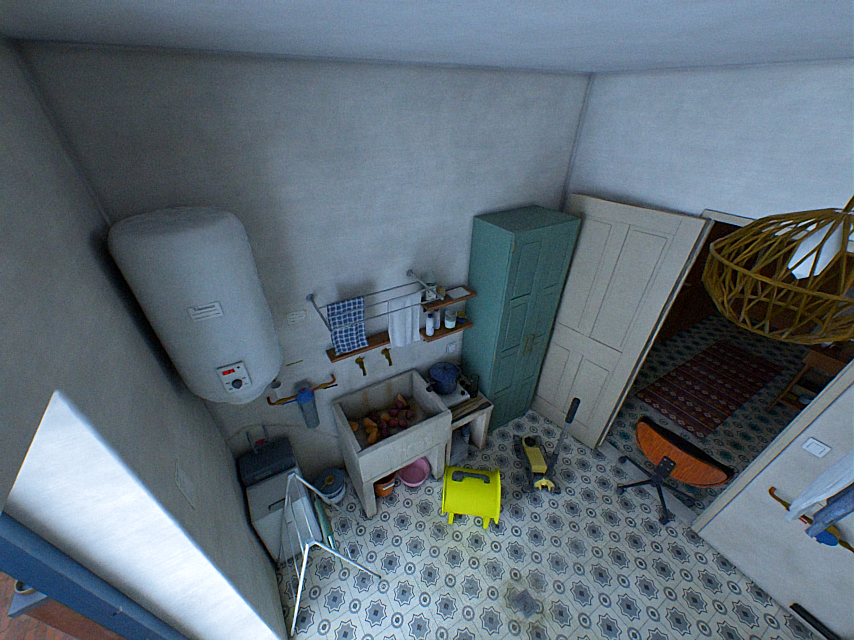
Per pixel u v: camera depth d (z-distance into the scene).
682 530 2.485
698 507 2.625
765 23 0.733
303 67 1.388
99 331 0.956
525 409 3.257
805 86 1.440
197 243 1.126
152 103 1.216
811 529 1.529
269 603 1.820
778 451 1.898
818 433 1.730
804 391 3.304
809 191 1.517
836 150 1.419
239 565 1.518
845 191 1.430
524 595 2.224
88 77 1.111
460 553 2.352
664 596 2.155
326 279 1.918
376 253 2.002
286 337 1.971
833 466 1.582
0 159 0.766
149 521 0.987
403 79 1.606
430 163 1.893
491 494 2.327
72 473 0.803
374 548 2.375
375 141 1.681
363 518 2.544
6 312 0.626
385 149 1.726
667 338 4.346
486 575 2.245
